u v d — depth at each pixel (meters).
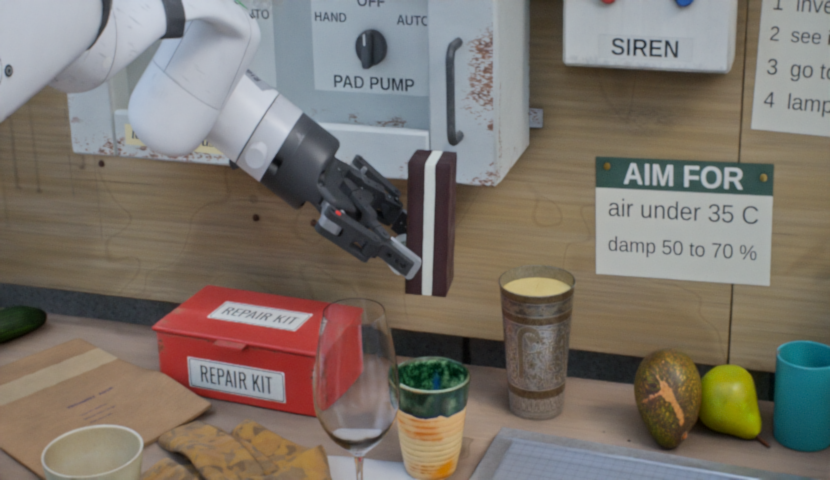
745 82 1.426
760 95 1.424
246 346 1.510
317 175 1.236
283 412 1.525
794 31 1.394
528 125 1.510
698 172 1.471
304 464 1.359
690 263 1.505
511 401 1.505
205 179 1.673
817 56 1.394
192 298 1.632
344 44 1.521
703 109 1.449
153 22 1.057
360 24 1.508
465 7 1.337
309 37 1.533
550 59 1.486
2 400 1.560
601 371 1.690
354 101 1.539
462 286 1.604
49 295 1.931
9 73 0.845
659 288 1.526
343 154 1.428
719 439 1.441
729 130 1.447
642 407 1.421
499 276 1.585
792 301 1.481
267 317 1.572
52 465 1.317
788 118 1.422
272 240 1.669
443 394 1.331
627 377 1.681
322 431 1.481
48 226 1.771
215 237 1.694
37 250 1.789
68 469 1.337
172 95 1.148
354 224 1.220
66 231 1.765
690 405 1.407
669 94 1.456
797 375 1.387
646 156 1.485
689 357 1.433
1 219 1.792
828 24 1.381
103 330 1.749
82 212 1.747
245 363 1.524
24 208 1.775
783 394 1.407
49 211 1.764
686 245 1.500
